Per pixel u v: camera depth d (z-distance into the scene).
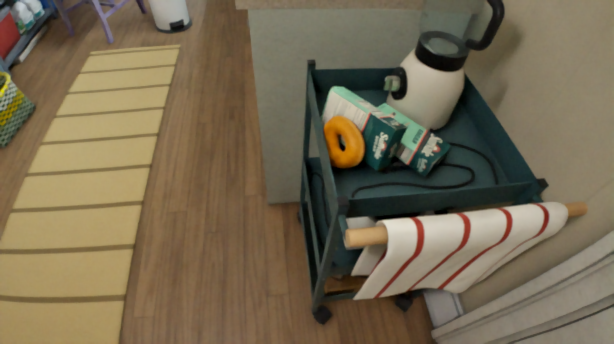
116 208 1.307
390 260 0.425
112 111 1.674
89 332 0.996
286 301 1.132
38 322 0.989
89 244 1.198
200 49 2.095
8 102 1.439
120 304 1.067
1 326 0.943
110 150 1.504
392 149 0.558
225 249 1.239
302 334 1.065
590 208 0.504
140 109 1.692
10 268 1.091
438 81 0.593
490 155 0.663
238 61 2.029
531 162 0.644
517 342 0.694
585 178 0.513
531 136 0.639
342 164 0.576
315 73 0.710
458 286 0.592
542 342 0.614
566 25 0.516
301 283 1.176
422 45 0.581
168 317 1.065
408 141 0.600
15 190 1.324
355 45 0.800
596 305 0.485
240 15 2.422
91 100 1.722
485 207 0.813
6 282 1.053
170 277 1.154
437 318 1.074
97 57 1.984
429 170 0.581
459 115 0.737
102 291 1.088
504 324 0.719
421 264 0.465
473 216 0.418
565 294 0.541
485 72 0.770
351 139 0.550
